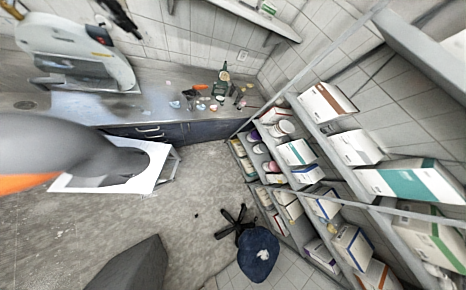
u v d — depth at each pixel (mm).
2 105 563
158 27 587
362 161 473
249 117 991
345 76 615
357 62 558
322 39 646
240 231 1073
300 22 708
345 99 557
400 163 462
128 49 643
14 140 171
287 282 855
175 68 822
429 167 364
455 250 372
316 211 741
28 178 196
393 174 422
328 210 703
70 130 224
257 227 953
